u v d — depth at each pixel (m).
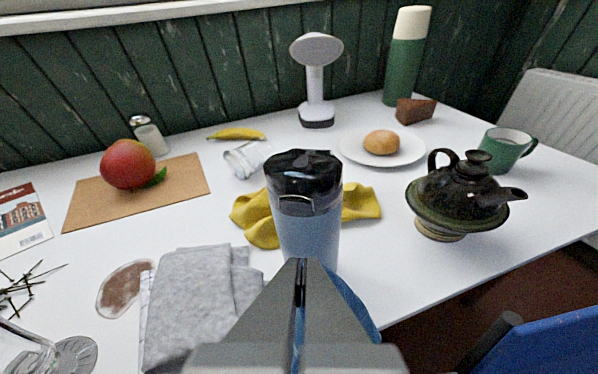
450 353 0.927
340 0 0.771
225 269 0.392
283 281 0.120
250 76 0.830
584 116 0.901
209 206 0.572
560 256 1.186
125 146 0.584
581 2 0.873
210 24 0.697
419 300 0.386
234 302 0.359
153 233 0.522
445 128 0.758
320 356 0.069
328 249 0.336
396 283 0.409
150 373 0.296
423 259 0.438
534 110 1.021
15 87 0.644
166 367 0.303
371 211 0.513
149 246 0.497
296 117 0.874
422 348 0.944
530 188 0.548
